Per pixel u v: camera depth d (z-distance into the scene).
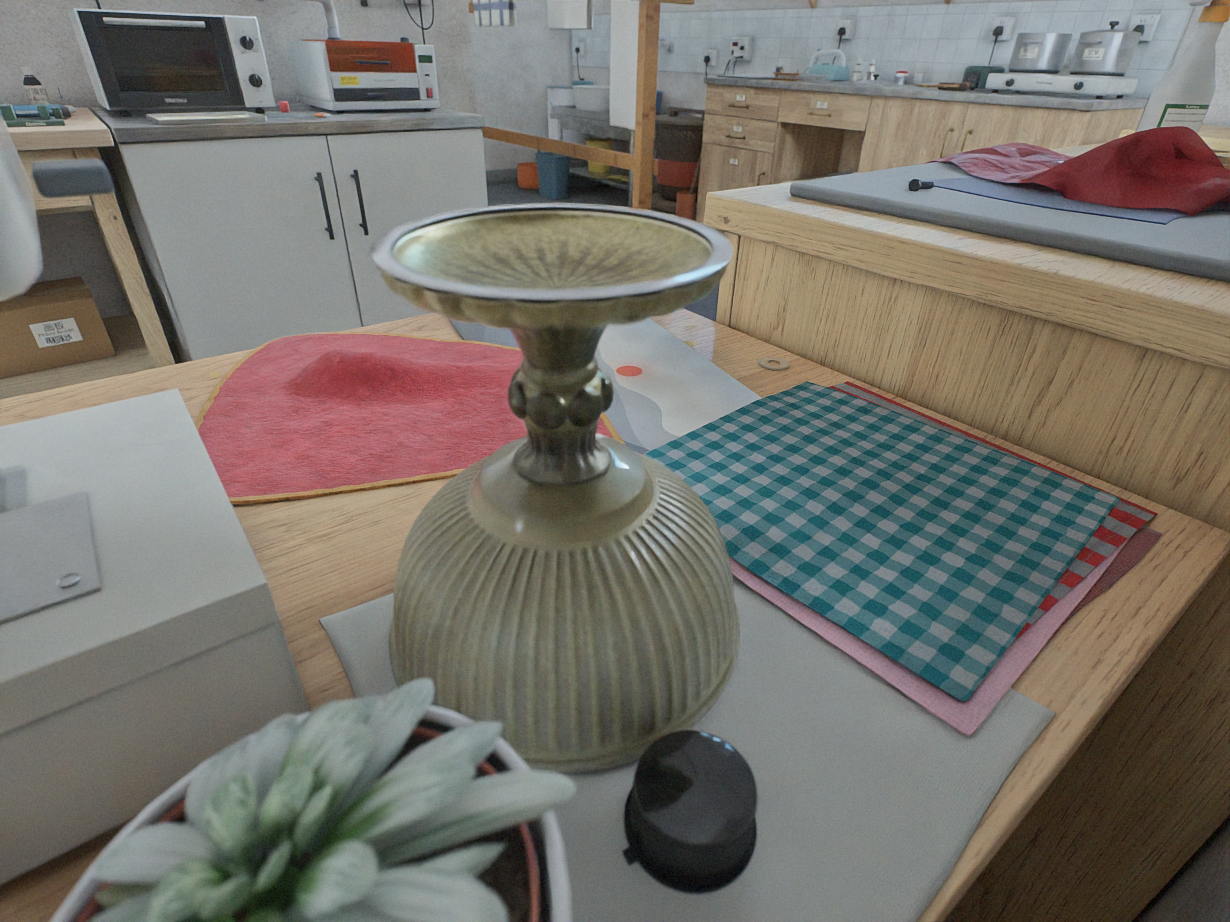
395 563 0.326
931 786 0.232
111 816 0.203
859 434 0.439
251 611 0.202
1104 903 0.519
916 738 0.248
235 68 1.704
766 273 0.592
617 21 2.320
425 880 0.111
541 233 0.245
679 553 0.239
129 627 0.184
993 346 0.455
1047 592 0.312
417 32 2.240
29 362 1.657
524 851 0.136
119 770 0.198
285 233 1.742
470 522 0.239
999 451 0.430
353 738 0.133
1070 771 0.507
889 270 0.488
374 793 0.128
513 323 0.169
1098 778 0.491
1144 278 0.396
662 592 0.228
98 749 0.191
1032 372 0.440
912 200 0.530
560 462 0.235
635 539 0.234
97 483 0.242
